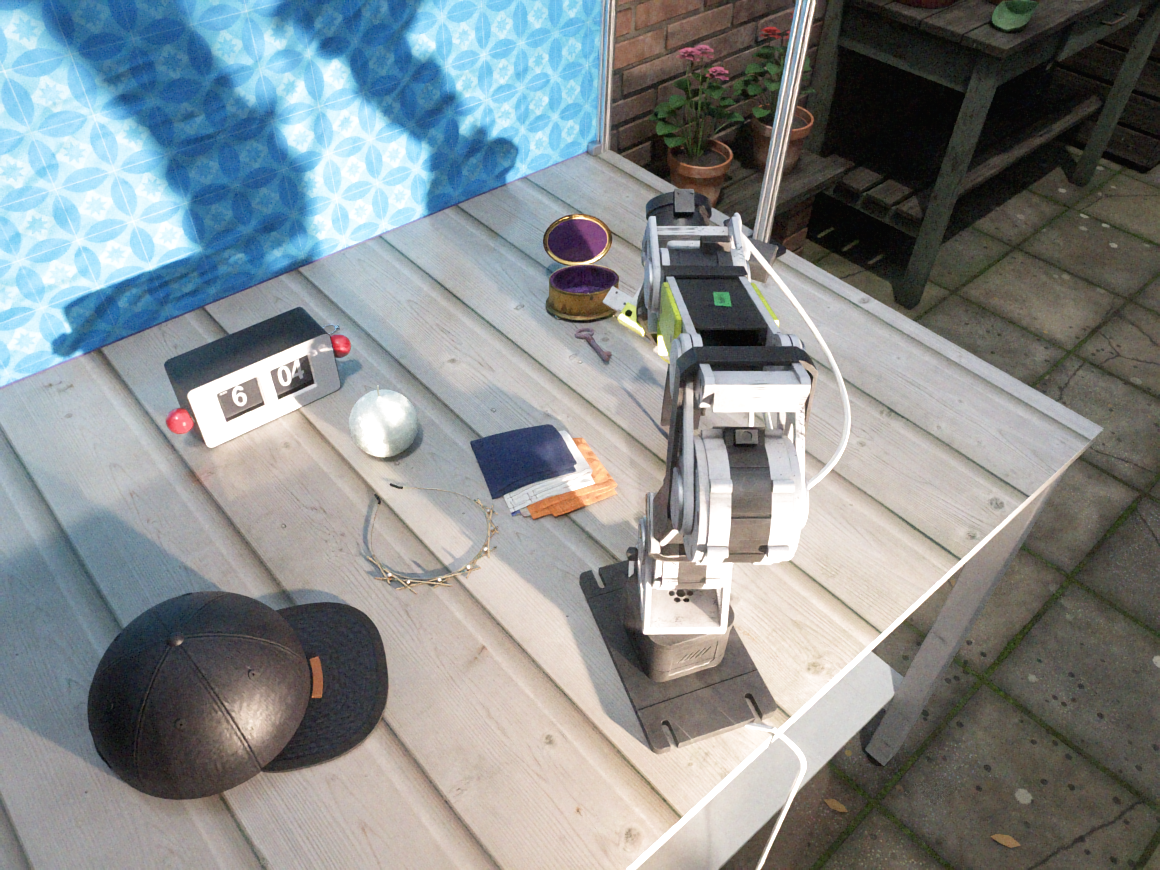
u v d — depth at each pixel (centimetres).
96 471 105.4
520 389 117.0
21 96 98.3
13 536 98.4
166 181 114.1
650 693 85.8
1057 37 252.3
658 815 78.7
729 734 84.2
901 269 299.7
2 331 111.0
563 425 112.5
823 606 94.4
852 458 109.6
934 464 109.2
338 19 117.2
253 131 118.0
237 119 115.7
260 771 80.6
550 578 96.2
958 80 239.3
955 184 253.2
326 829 77.3
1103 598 208.6
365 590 94.5
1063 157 356.6
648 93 226.9
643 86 223.8
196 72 109.1
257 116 117.3
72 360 119.0
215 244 123.4
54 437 109.1
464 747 82.7
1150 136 340.7
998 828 170.7
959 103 319.8
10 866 74.5
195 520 100.6
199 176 116.6
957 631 143.4
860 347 124.6
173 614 79.9
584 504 102.8
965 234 315.5
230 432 108.7
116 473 105.2
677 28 220.7
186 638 77.7
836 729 158.7
